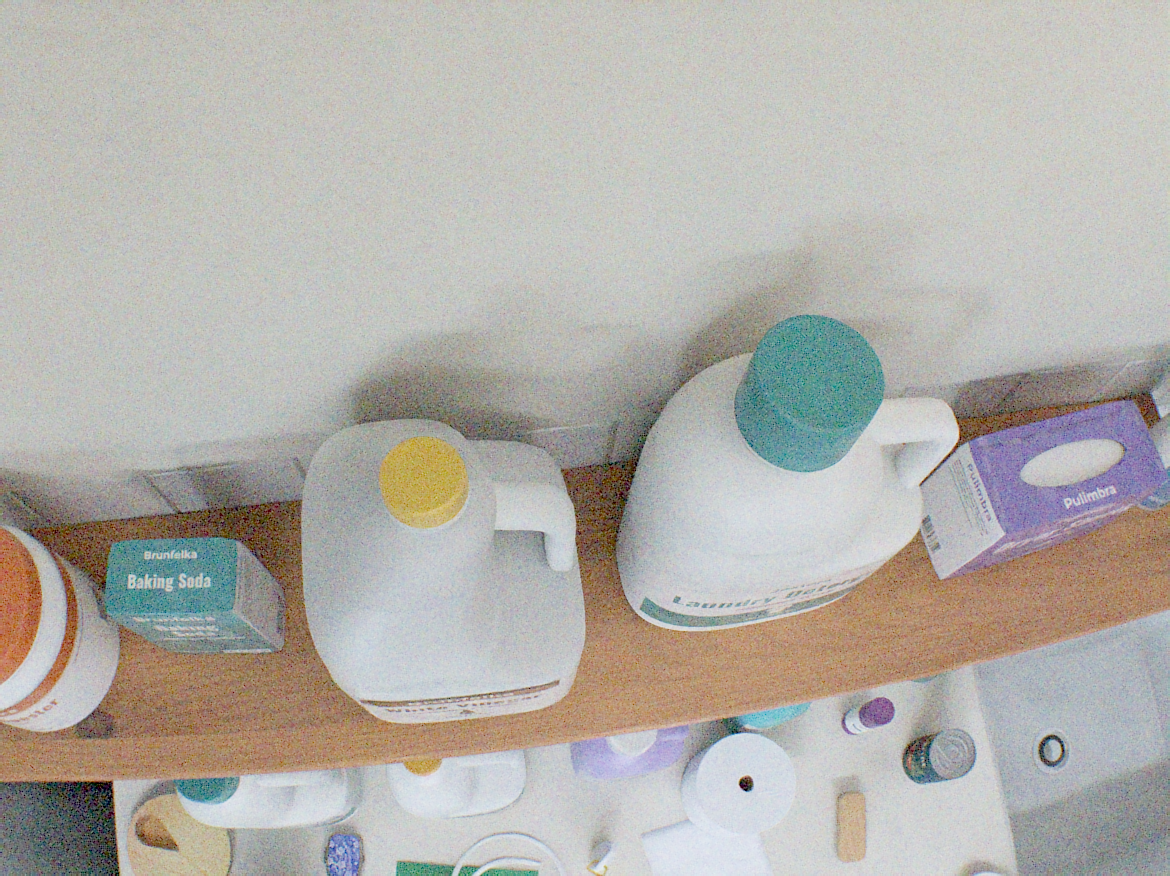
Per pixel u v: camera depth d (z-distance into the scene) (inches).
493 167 14.75
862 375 15.79
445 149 14.17
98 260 14.97
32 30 10.22
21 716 20.35
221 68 11.74
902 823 43.33
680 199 16.23
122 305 16.33
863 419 15.40
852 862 41.34
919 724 45.67
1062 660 60.26
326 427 22.34
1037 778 56.47
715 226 17.13
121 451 21.76
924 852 42.63
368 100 12.90
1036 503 22.37
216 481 24.28
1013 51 13.34
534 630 19.99
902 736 45.38
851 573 21.49
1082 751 57.26
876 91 14.10
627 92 13.58
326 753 23.12
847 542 19.44
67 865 45.29
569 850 42.50
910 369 24.28
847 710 45.96
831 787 44.17
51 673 20.10
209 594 20.12
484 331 19.41
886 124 14.90
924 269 19.54
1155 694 58.66
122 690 23.44
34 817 45.61
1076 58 13.52
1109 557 26.33
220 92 12.15
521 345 20.18
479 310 18.64
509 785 39.19
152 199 13.89
